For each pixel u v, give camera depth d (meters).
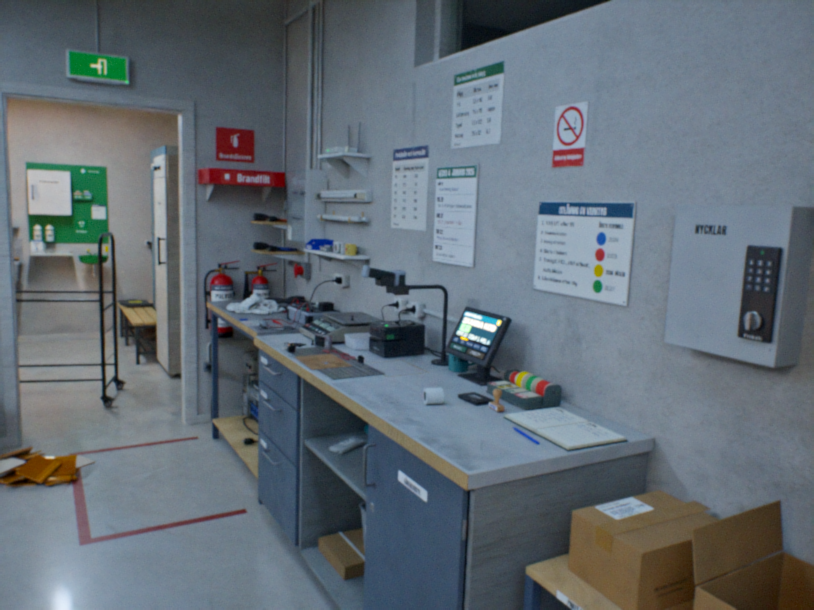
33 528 3.024
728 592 1.339
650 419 1.893
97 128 6.912
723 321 1.572
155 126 7.185
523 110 2.334
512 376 2.284
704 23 1.694
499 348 2.509
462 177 2.666
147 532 3.024
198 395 4.523
